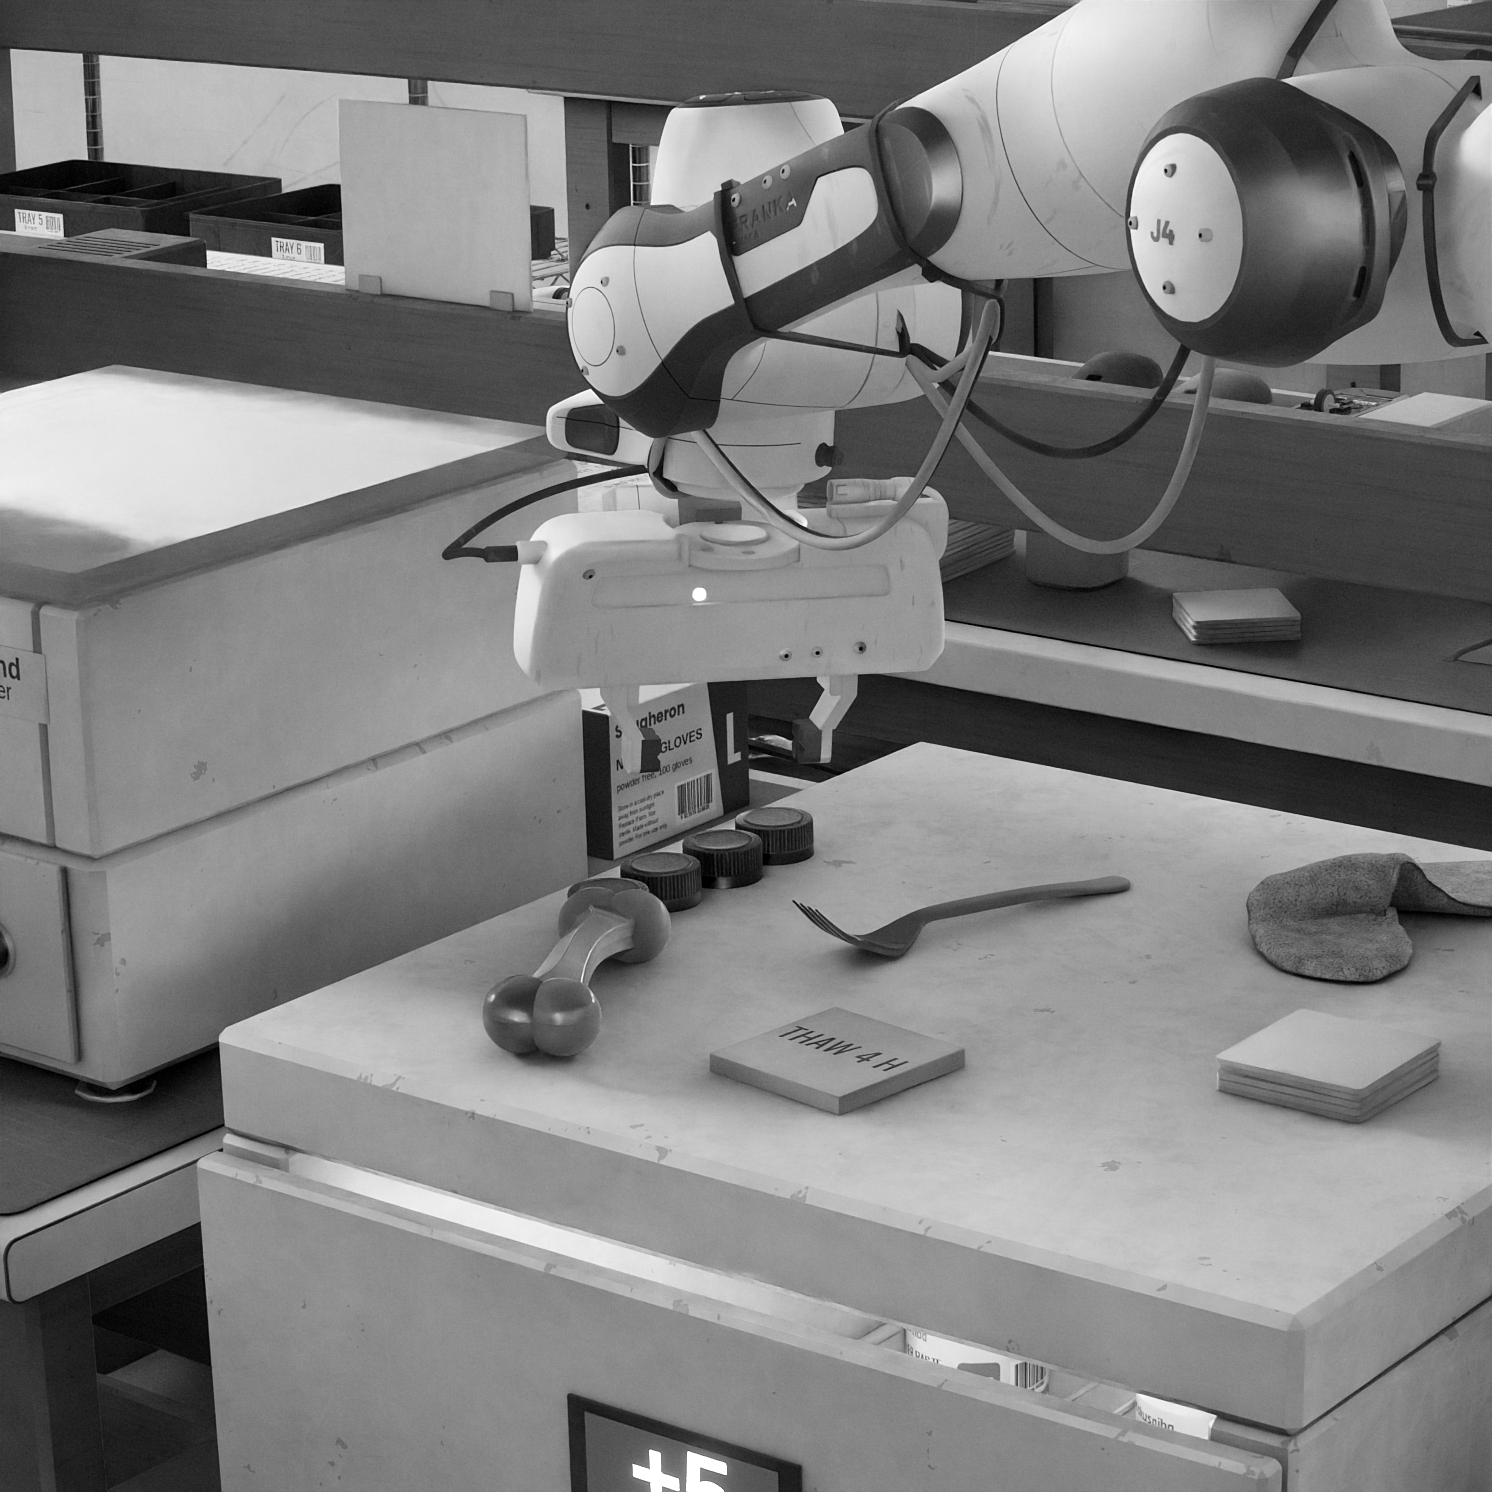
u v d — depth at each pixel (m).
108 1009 2.079
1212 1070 1.849
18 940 2.093
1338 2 1.627
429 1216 1.859
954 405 1.813
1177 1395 1.644
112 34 3.122
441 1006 1.947
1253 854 2.124
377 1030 1.920
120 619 2.040
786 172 1.784
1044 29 1.723
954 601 2.873
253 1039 1.916
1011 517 2.740
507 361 2.965
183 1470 2.750
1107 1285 1.652
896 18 2.700
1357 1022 1.853
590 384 1.896
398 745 2.211
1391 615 2.816
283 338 3.090
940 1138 1.784
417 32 2.943
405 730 2.213
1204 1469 1.620
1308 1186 1.724
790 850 2.125
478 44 2.913
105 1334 3.631
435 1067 1.875
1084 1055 1.870
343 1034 1.916
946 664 2.798
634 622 2.038
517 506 2.078
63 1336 2.026
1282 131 1.523
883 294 1.896
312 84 8.164
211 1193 1.924
